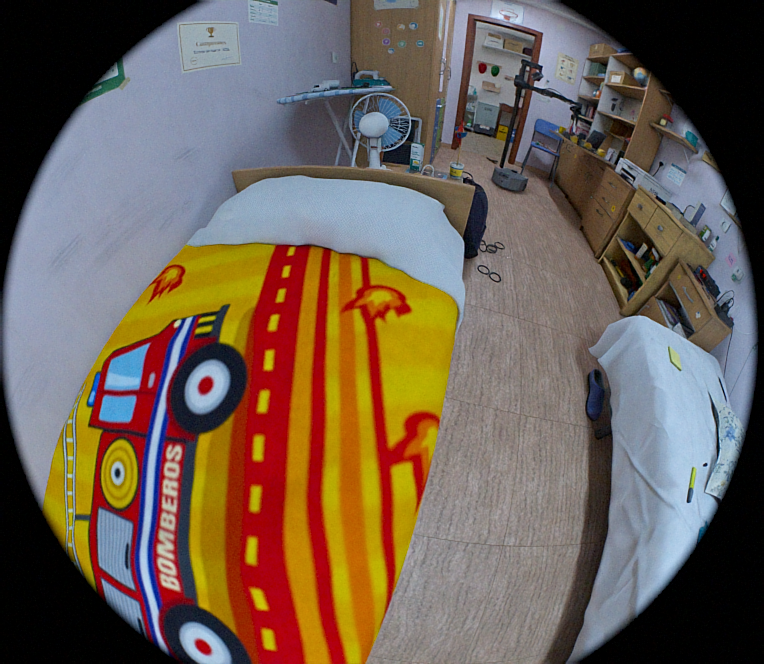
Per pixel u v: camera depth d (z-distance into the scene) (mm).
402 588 539
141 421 328
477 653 352
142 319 464
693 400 386
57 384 287
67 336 318
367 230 519
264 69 604
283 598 200
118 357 382
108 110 199
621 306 1229
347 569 238
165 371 388
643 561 241
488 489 724
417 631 438
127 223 437
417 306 482
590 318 1174
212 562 215
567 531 593
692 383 438
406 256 526
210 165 651
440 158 2569
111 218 378
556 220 1849
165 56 231
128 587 135
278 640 159
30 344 198
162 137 415
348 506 274
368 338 430
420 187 668
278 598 199
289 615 188
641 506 367
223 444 327
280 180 634
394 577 254
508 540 612
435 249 525
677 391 433
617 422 628
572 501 658
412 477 328
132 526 214
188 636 121
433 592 526
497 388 941
